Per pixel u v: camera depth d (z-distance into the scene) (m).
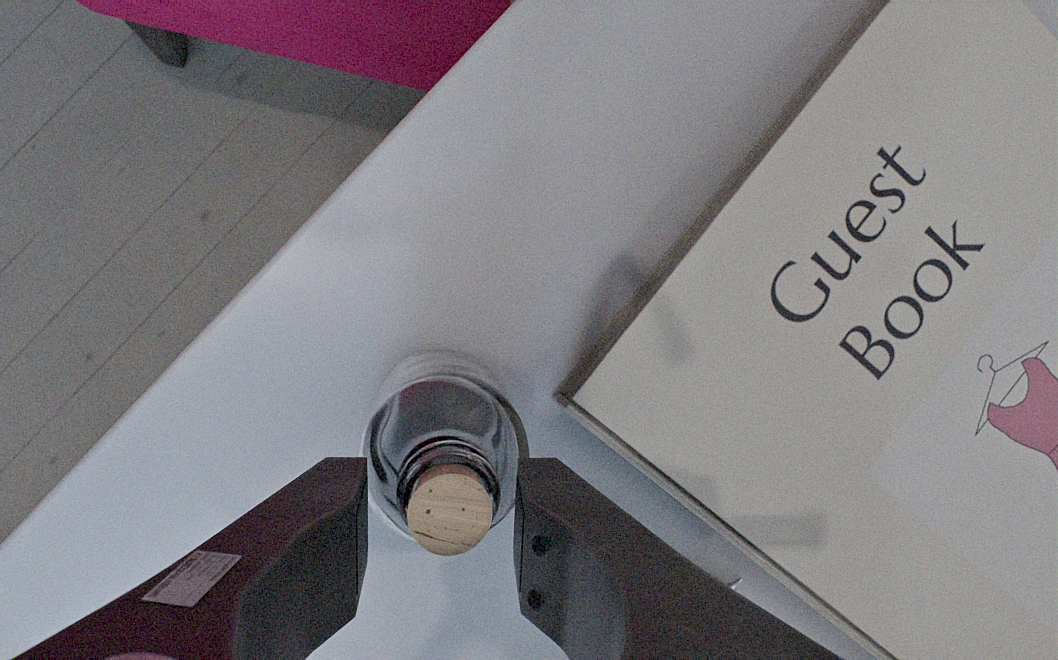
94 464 0.210
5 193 0.874
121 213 0.896
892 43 0.213
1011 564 0.234
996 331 0.226
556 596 0.131
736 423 0.216
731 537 0.219
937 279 0.222
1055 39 0.221
